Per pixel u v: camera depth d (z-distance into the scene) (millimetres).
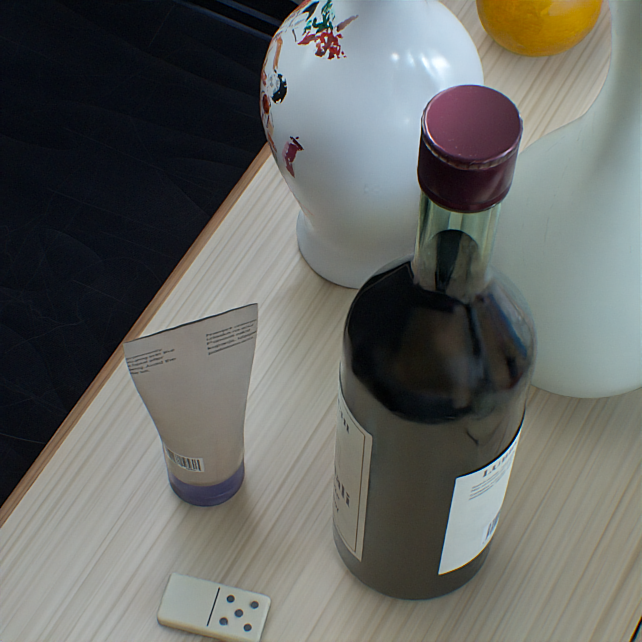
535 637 738
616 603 747
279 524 766
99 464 782
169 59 1310
